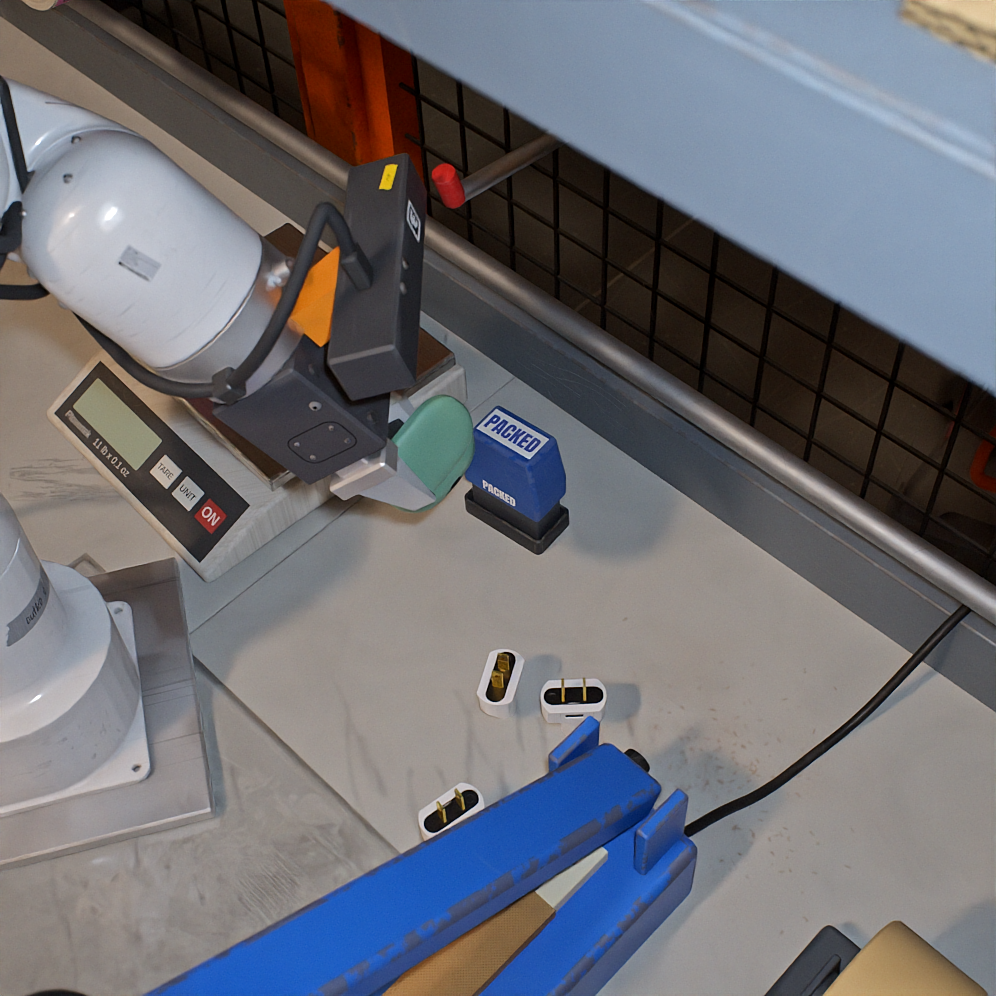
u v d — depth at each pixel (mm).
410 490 711
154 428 980
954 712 861
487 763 854
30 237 578
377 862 819
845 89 245
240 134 1130
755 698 873
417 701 882
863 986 612
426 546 953
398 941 576
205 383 623
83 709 801
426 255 1036
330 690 889
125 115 1247
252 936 553
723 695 875
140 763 846
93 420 1001
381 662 900
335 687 891
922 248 252
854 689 874
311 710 881
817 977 650
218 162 1188
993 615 781
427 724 872
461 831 643
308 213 1124
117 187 570
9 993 783
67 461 1012
